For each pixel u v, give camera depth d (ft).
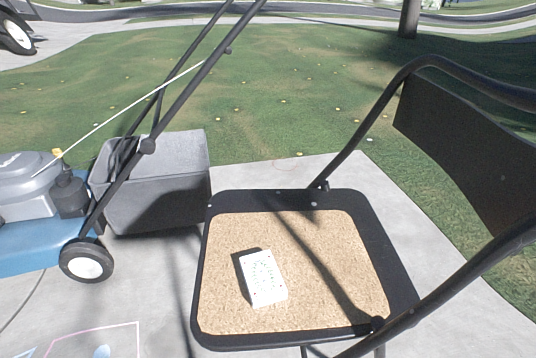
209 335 1.291
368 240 1.804
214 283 1.513
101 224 3.240
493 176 1.122
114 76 9.805
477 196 1.229
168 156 3.353
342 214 1.985
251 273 1.506
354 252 1.709
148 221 3.361
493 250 0.914
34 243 2.859
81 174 3.952
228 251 1.692
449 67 1.365
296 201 2.103
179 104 2.421
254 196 2.139
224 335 1.295
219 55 2.275
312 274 1.574
